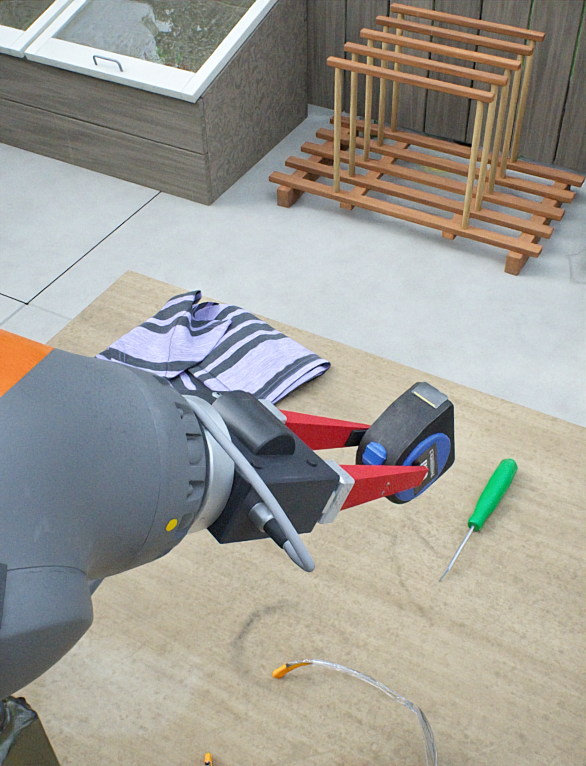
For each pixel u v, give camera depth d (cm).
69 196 285.8
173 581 82.6
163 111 265.9
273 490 46.9
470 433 95.1
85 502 36.6
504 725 72.7
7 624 31.8
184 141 269.2
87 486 36.6
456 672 76.0
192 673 76.2
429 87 234.6
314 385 100.4
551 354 231.7
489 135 246.7
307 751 71.4
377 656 77.1
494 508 86.8
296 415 57.7
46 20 281.9
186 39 322.0
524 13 263.3
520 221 259.7
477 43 252.7
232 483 46.0
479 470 91.5
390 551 84.7
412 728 72.6
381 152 289.5
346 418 96.8
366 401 98.6
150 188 288.6
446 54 248.3
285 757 71.1
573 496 89.0
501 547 84.9
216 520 46.9
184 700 74.5
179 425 42.2
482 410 97.4
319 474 49.5
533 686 75.0
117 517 38.8
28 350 37.9
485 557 84.1
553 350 232.7
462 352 232.6
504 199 267.8
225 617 79.9
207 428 44.6
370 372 101.8
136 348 103.9
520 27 266.3
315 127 315.0
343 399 98.8
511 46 248.8
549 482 90.3
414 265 258.7
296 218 275.9
